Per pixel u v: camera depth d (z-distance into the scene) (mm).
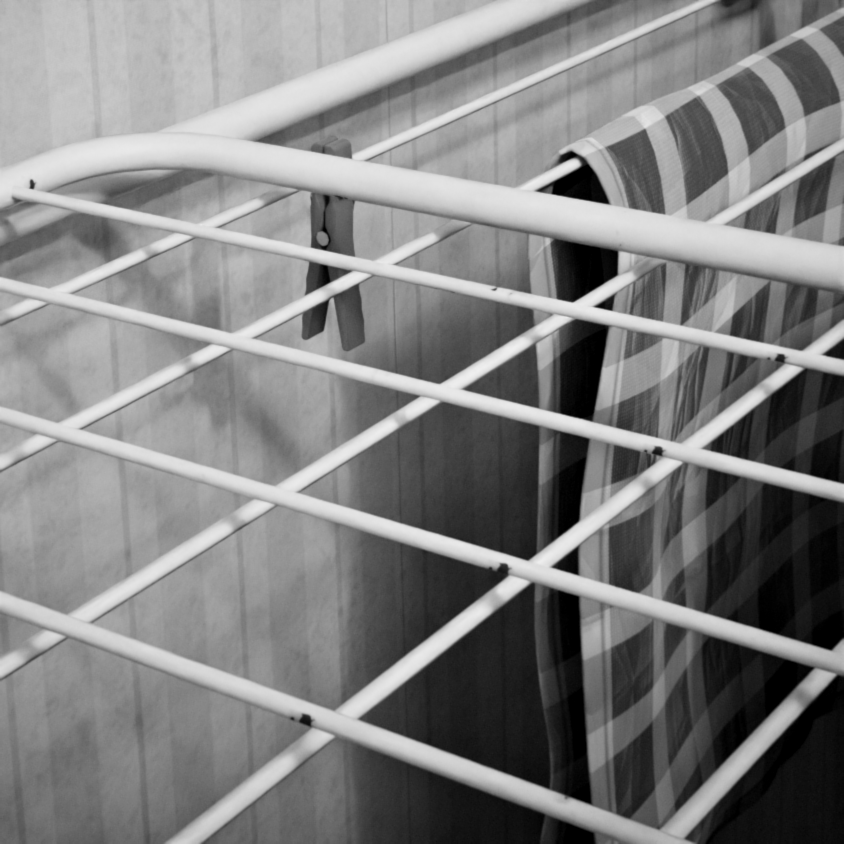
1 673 414
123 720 837
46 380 772
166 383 548
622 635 745
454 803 1059
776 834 1409
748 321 797
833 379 869
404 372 964
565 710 793
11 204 652
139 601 834
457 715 1048
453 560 1023
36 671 791
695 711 827
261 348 522
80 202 634
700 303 767
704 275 764
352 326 719
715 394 792
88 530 803
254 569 893
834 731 1467
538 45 1016
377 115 916
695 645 819
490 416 1032
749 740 380
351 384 931
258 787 373
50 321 769
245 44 836
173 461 462
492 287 553
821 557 893
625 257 706
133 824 852
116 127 782
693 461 457
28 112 744
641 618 752
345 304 715
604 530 731
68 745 813
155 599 842
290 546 912
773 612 864
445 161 965
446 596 1023
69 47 755
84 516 800
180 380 834
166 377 547
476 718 1064
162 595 845
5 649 776
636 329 529
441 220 970
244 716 903
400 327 956
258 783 373
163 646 851
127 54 781
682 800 811
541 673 780
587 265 761
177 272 823
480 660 1059
